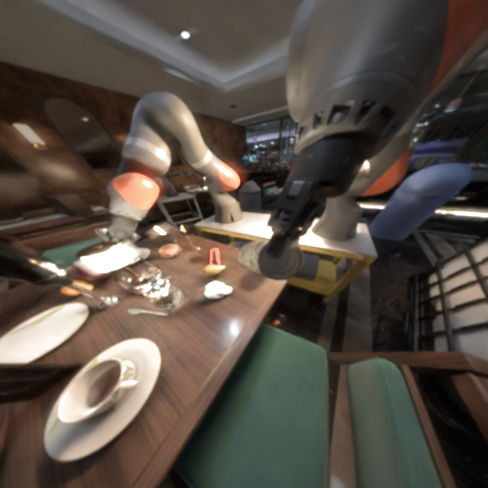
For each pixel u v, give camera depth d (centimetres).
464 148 245.4
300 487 28.0
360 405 27.0
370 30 9.3
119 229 47.5
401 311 97.8
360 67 9.9
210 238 215.8
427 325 81.4
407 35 8.8
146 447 20.2
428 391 58.4
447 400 56.6
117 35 133.3
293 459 30.6
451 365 19.8
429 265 136.1
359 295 111.1
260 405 37.6
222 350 30.4
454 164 124.8
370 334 86.2
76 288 34.5
